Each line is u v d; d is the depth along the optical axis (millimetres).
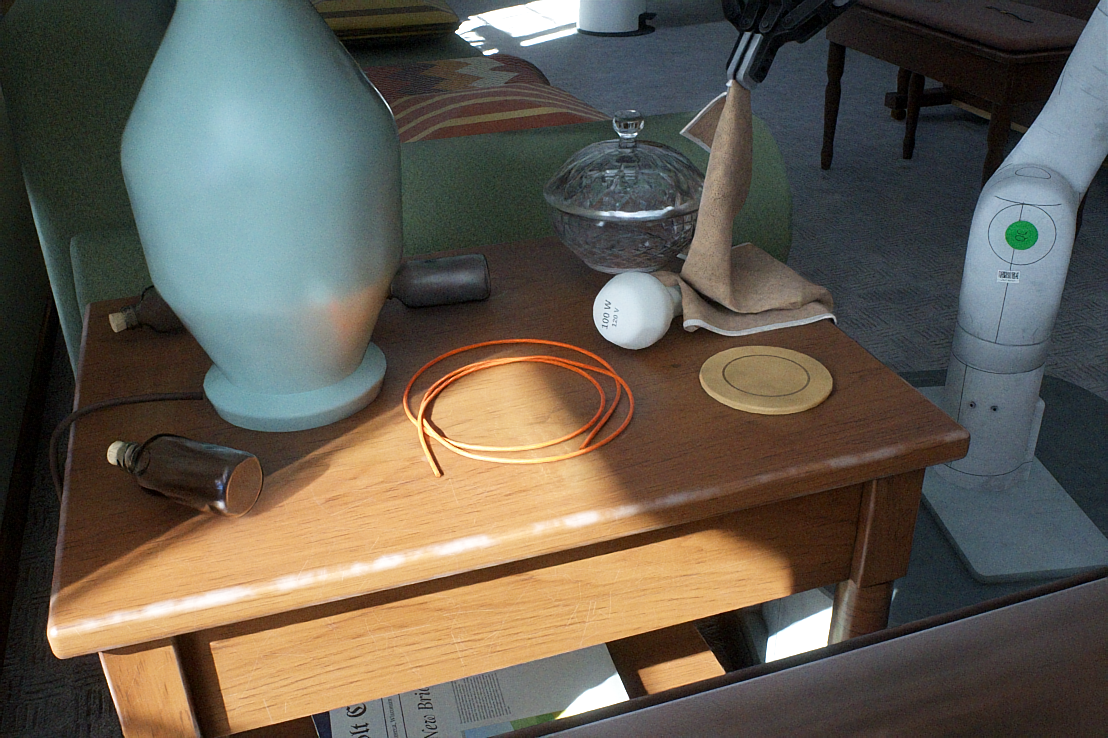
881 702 442
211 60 617
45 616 1425
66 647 564
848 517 756
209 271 648
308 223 641
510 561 636
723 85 3856
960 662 466
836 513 750
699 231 837
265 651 645
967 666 462
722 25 4813
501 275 952
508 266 970
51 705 1284
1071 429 1236
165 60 631
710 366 789
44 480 1711
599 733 445
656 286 798
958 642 485
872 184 2894
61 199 1006
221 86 616
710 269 845
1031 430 1100
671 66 4125
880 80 3898
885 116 3478
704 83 3885
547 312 885
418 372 792
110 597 580
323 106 635
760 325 853
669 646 1121
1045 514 1077
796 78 3935
